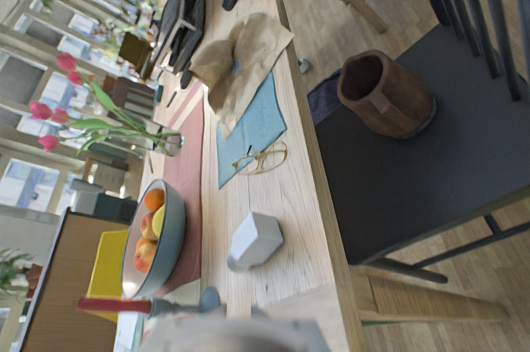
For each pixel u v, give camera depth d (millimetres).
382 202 630
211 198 653
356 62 573
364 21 1514
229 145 653
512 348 736
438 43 630
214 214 619
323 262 351
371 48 1419
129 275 766
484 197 483
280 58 579
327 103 1268
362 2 1261
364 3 1272
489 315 680
